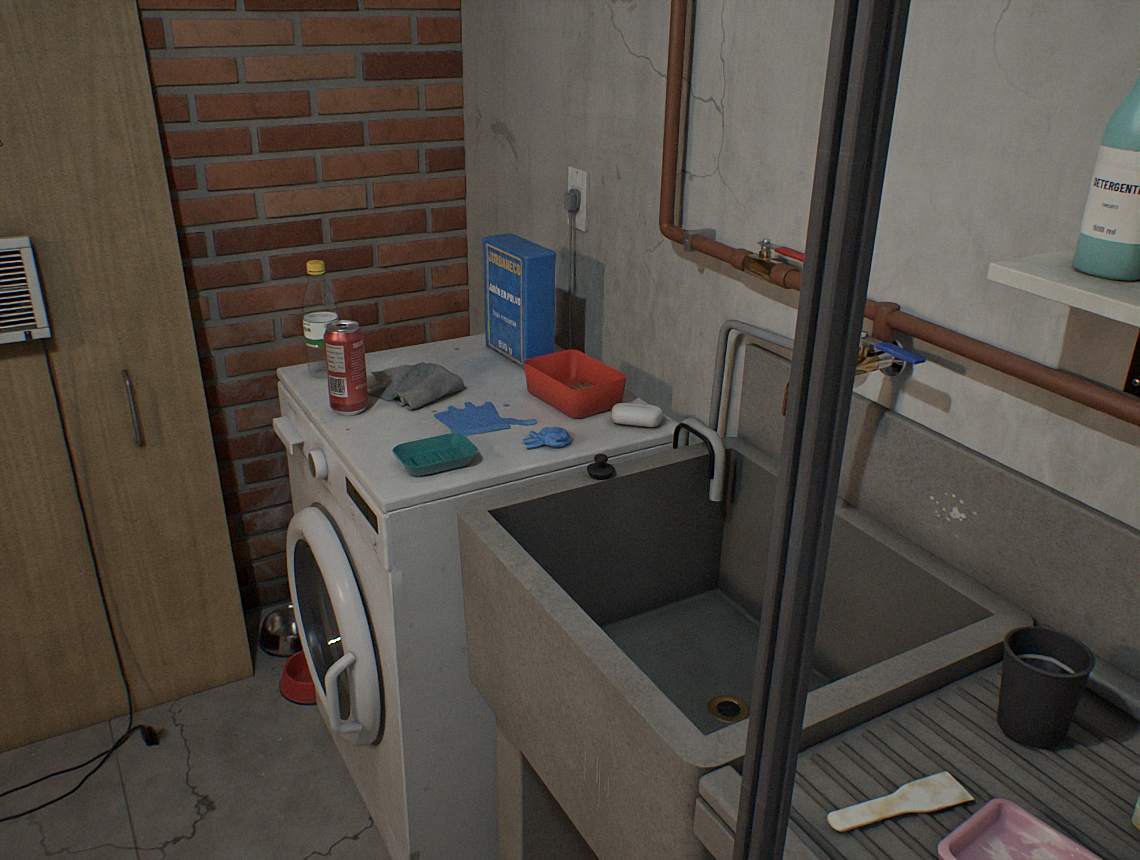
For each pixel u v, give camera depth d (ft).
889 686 3.561
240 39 6.870
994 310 3.935
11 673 6.943
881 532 4.538
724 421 5.656
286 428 6.120
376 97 7.484
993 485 4.025
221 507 7.410
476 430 5.482
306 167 7.417
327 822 6.531
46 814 6.542
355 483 5.121
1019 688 3.331
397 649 5.148
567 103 6.478
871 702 3.515
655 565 5.335
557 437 5.300
